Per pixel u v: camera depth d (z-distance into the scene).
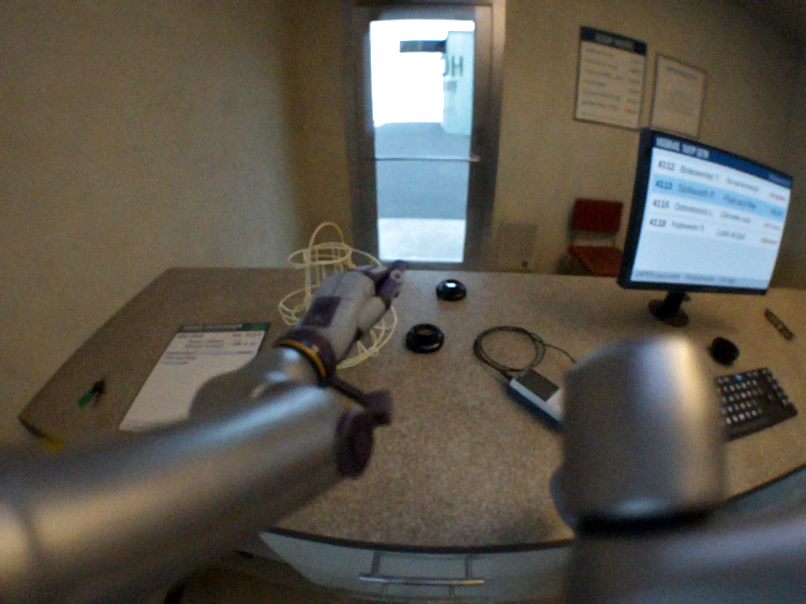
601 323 0.667
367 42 1.717
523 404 0.494
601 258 2.011
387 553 0.377
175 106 0.866
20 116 0.342
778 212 0.443
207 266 1.169
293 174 1.966
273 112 1.594
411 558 0.386
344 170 2.175
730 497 0.284
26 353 0.424
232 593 0.812
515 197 2.182
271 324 0.684
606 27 1.488
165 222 0.913
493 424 0.465
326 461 0.161
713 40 1.319
